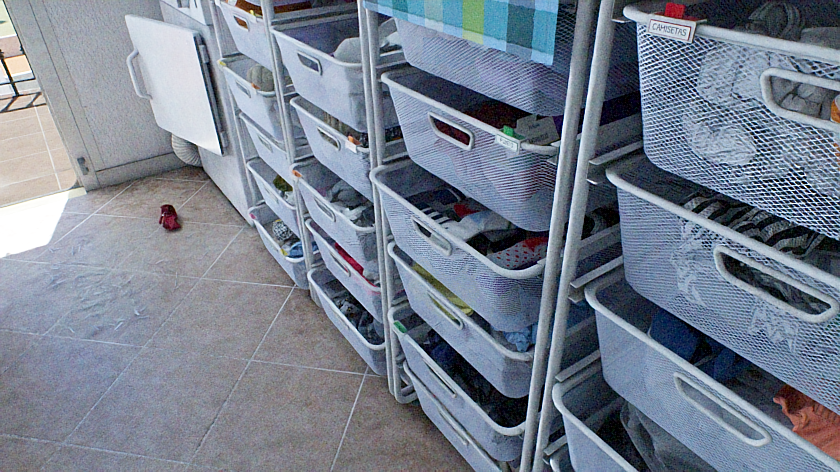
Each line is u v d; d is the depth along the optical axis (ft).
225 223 6.826
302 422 4.314
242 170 6.209
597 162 1.858
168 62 6.047
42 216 7.091
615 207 3.169
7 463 4.080
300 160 4.448
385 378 4.666
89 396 4.590
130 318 5.393
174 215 6.808
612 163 1.919
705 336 2.110
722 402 1.782
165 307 5.518
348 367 4.781
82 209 7.214
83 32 6.812
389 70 2.889
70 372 4.820
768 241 1.750
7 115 10.226
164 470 3.996
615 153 1.912
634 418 2.330
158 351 5.006
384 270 3.675
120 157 7.694
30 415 4.442
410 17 2.372
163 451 4.129
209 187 7.631
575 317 3.007
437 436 4.174
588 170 1.894
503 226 2.969
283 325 5.250
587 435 2.242
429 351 3.691
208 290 5.726
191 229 6.731
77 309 5.511
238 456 4.076
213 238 6.549
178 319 5.362
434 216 3.126
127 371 4.812
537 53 1.844
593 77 1.734
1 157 8.659
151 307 5.523
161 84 6.405
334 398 4.503
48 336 5.211
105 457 4.100
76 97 7.069
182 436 4.236
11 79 10.982
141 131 7.698
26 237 6.680
